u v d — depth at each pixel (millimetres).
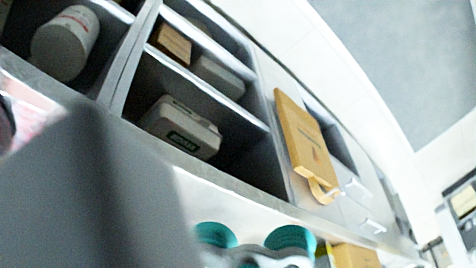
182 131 574
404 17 1164
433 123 1796
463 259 2487
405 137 1867
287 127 741
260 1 1082
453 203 2624
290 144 707
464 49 1313
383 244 935
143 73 544
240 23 1148
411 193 2596
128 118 624
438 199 2927
